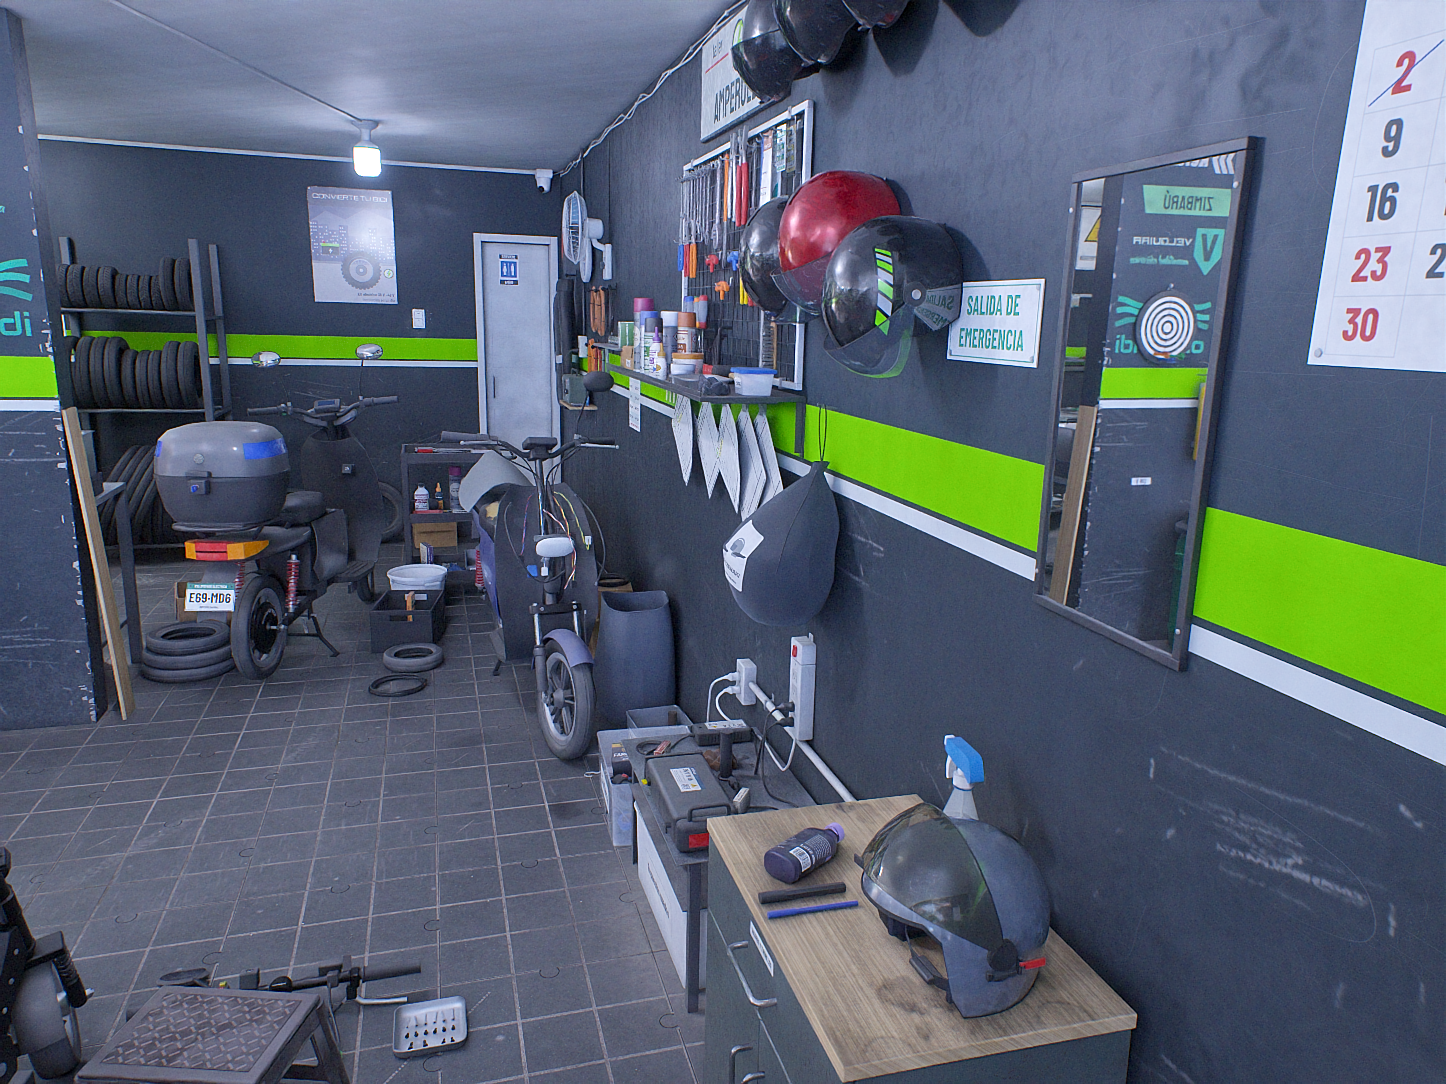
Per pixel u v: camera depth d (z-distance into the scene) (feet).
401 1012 7.519
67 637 12.285
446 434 11.882
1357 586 3.412
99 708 12.694
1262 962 3.879
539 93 14.004
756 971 5.178
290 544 13.680
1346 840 3.499
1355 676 3.435
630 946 8.374
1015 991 4.406
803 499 7.462
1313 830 3.625
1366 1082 3.482
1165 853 4.355
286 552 14.452
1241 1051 4.005
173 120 17.229
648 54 11.722
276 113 16.198
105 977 7.935
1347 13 3.394
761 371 8.102
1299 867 3.691
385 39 11.440
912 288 5.611
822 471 7.610
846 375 7.424
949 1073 4.247
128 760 11.590
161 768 11.398
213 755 11.735
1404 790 3.287
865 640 7.271
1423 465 3.181
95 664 12.601
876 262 5.640
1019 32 5.175
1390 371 3.275
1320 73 3.494
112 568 19.677
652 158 13.288
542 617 12.217
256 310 20.932
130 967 8.050
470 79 13.282
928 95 6.099
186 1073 5.942
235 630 13.057
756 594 7.429
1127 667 4.534
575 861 9.627
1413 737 3.249
